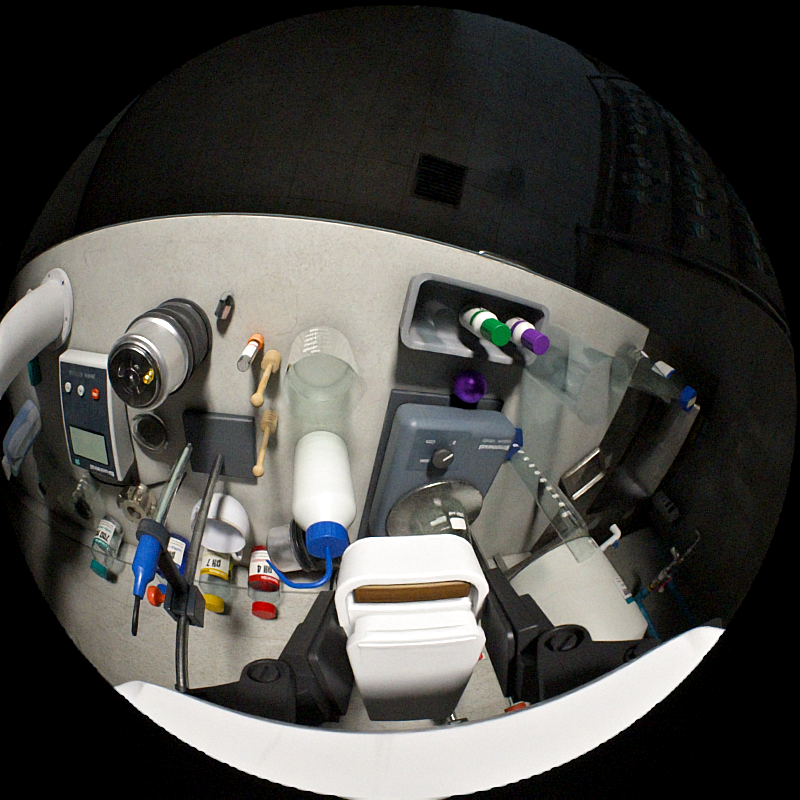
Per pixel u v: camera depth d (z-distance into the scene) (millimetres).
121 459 316
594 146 941
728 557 435
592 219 1163
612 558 724
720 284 574
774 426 335
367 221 1045
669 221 658
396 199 1019
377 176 960
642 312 1020
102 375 266
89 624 214
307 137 821
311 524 304
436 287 346
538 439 510
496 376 428
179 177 758
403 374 397
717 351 652
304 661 53
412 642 59
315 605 80
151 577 135
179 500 423
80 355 254
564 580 393
